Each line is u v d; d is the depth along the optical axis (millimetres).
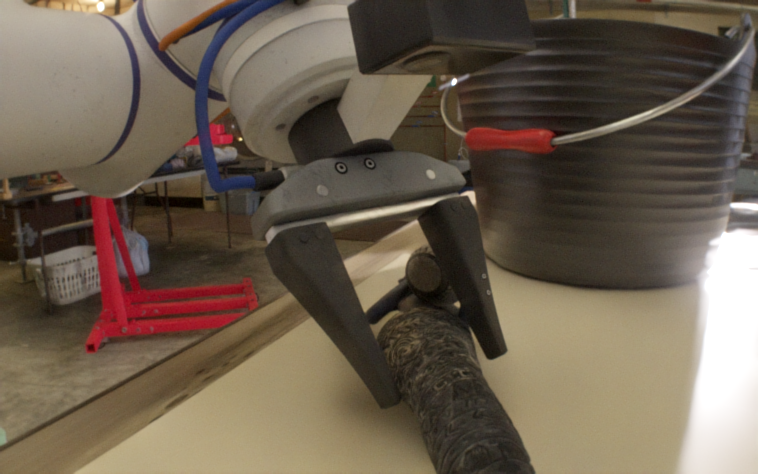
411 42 210
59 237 4626
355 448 259
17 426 1878
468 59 240
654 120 422
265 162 6798
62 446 249
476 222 318
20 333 2862
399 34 214
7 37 235
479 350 370
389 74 246
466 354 245
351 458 250
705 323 387
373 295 495
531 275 524
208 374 343
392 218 307
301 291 258
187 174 4367
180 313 3274
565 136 439
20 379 2289
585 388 306
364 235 5385
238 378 335
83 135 298
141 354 2659
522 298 474
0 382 2235
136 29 331
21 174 287
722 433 237
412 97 275
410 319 305
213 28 304
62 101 271
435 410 208
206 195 7084
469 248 306
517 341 382
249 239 5354
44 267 3135
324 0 288
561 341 377
